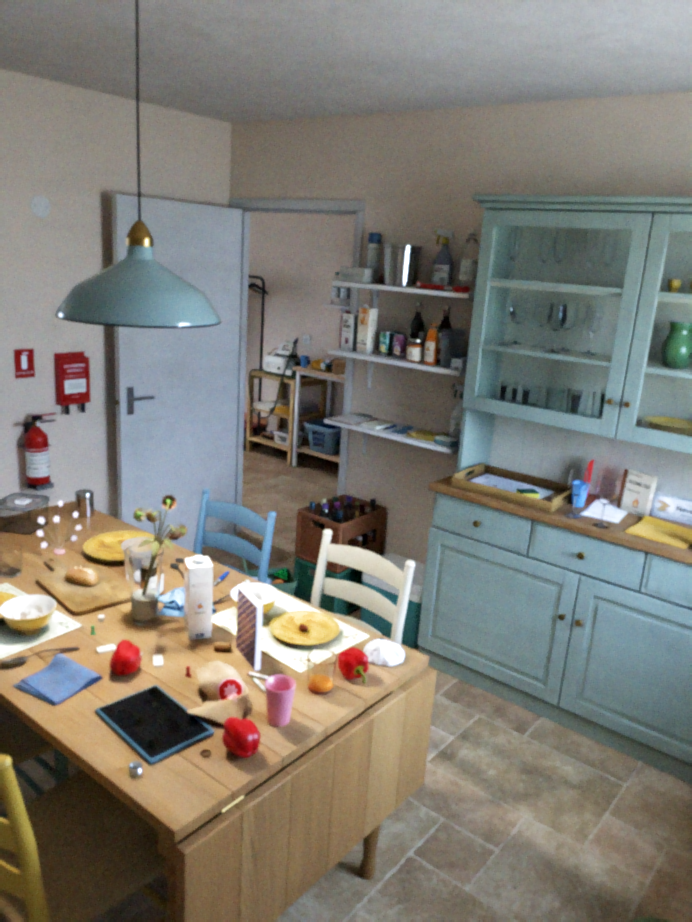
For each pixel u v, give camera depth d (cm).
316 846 178.4
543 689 309.9
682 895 229.7
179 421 425.8
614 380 282.4
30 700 177.8
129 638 208.3
